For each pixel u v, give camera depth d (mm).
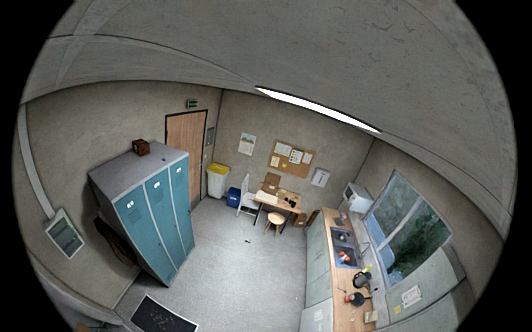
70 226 329
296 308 1500
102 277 573
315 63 118
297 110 2459
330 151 2627
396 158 1599
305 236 2993
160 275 1122
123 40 58
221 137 2953
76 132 414
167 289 1279
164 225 1181
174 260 1450
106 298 481
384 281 988
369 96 148
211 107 2405
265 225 3029
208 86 2040
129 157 965
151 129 1279
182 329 826
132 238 739
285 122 2590
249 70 252
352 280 1255
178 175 1276
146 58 158
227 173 3085
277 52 117
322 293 1315
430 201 843
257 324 1199
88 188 605
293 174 2952
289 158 2840
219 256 2120
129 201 707
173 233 1373
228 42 108
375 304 842
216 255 2120
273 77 276
